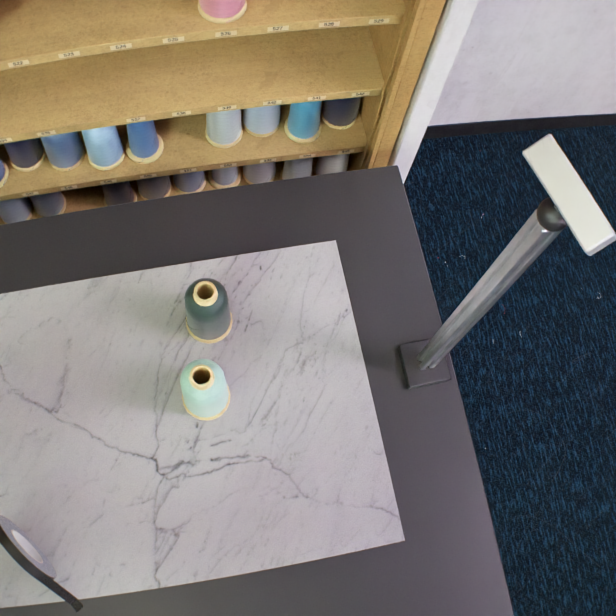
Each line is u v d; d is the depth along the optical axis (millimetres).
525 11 1557
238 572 851
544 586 1651
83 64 1013
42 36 831
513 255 623
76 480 868
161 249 984
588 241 499
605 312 1913
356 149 1201
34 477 863
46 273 956
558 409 1807
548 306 1901
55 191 1133
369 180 1051
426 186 1986
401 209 1040
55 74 1003
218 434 906
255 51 1047
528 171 2039
